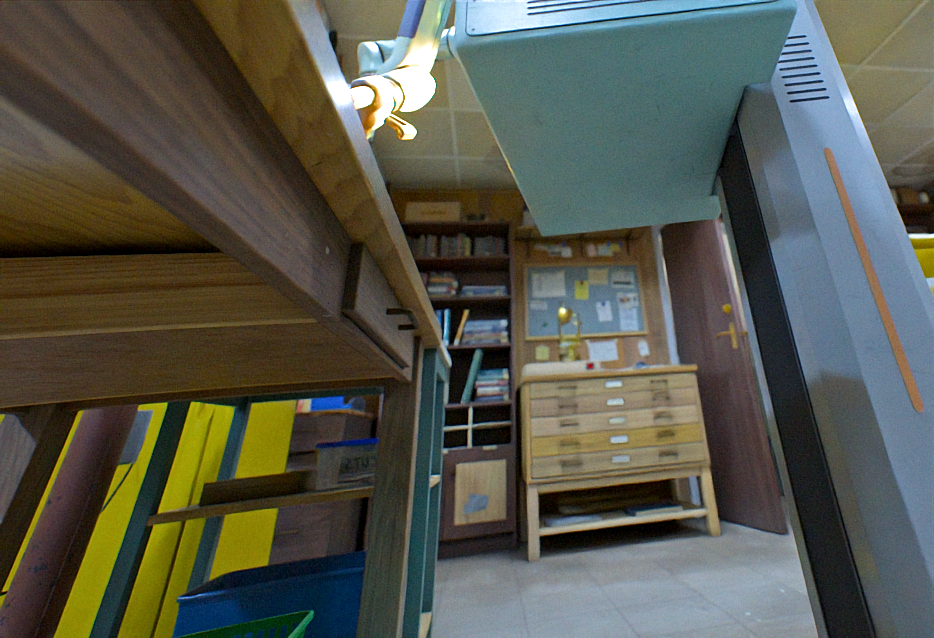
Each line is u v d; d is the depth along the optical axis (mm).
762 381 634
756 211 579
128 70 236
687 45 488
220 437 1552
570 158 666
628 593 1870
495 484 2893
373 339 741
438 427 1510
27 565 1025
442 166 3764
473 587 2140
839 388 426
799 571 1967
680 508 2778
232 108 328
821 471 463
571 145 637
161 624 1351
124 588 1008
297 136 414
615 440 2792
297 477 1217
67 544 1054
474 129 3361
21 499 947
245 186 347
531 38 468
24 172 431
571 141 629
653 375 2996
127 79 236
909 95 3415
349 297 589
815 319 455
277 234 400
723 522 3037
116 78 229
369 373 948
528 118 577
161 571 1393
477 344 3261
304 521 2259
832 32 2790
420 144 3484
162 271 549
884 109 3548
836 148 514
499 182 4066
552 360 3595
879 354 421
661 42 481
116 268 543
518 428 3349
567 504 3096
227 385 933
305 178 459
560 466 2686
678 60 507
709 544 2513
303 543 2224
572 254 4005
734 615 1579
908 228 4712
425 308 959
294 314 551
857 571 412
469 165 3783
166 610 1364
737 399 3011
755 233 593
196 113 289
